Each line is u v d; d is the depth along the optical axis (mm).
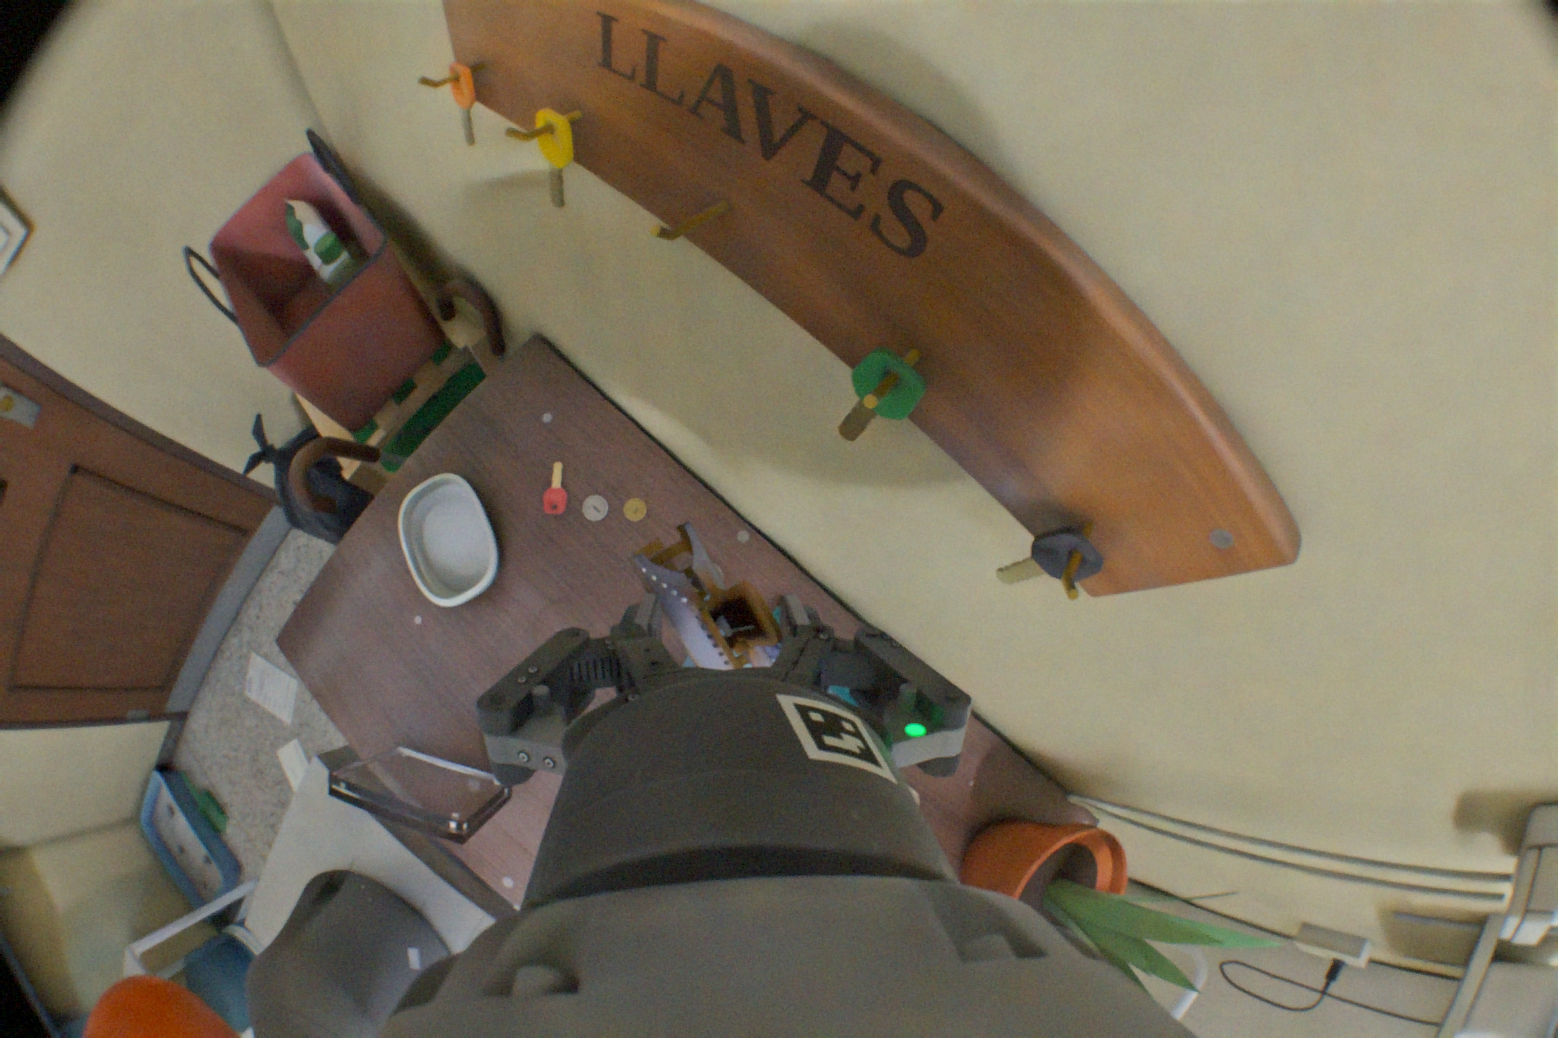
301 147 430
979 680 436
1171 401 109
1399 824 133
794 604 212
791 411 283
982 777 513
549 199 254
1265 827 257
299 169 422
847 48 98
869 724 127
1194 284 93
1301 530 113
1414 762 111
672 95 126
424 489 405
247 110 280
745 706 84
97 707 370
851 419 188
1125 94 70
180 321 398
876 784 75
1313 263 66
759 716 82
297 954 215
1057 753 455
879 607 460
